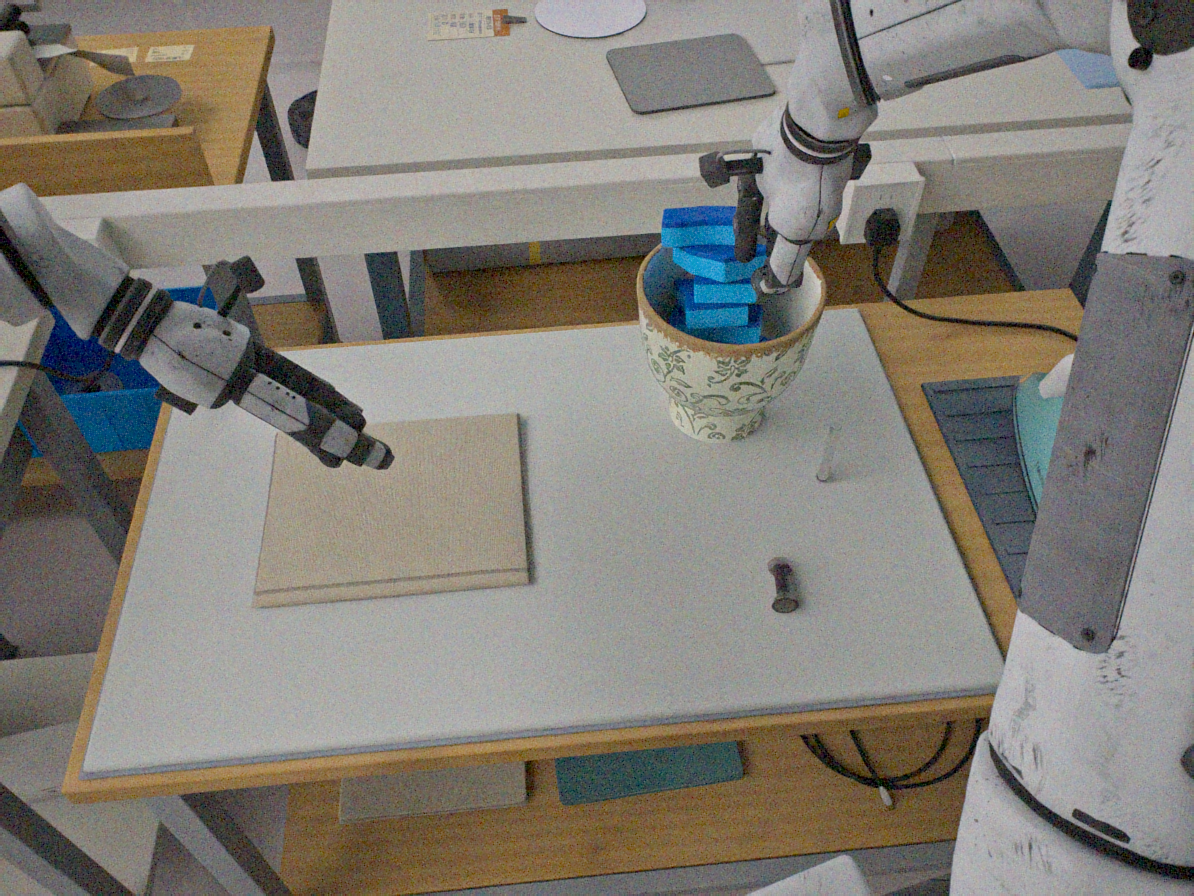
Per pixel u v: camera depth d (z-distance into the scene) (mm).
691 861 1448
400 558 1037
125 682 959
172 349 716
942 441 1156
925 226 1287
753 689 941
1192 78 302
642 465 1125
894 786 1508
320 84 1619
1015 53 467
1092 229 2693
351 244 1200
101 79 1740
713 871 1440
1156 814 323
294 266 2652
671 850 1459
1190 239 303
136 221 1149
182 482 1121
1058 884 340
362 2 1808
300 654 975
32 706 1608
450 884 1433
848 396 1190
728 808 1498
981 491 1093
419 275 2245
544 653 971
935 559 1034
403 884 1435
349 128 1531
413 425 1156
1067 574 341
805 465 1121
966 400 1188
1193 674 314
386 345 1264
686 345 987
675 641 977
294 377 811
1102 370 332
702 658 964
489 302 2152
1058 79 1586
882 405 1179
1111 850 336
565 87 1599
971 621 985
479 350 1254
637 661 963
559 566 1037
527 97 1581
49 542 2069
